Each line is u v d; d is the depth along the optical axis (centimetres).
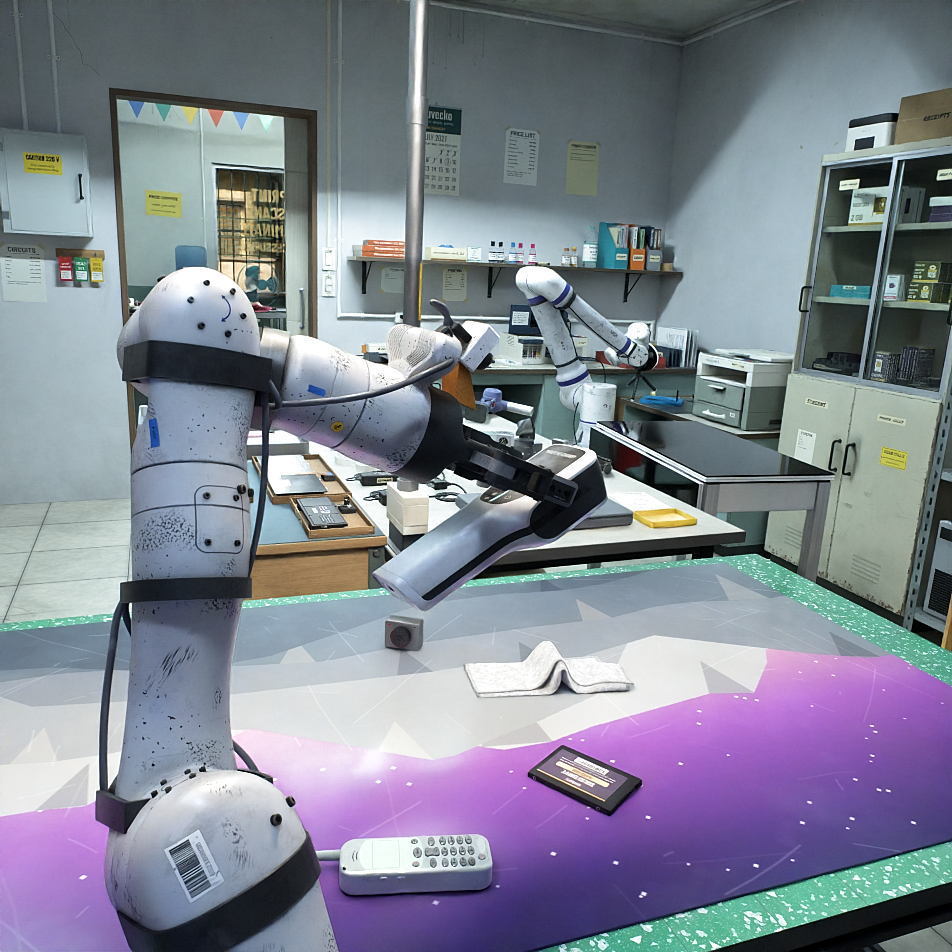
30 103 385.6
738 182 453.5
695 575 149.8
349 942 65.4
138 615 48.0
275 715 97.5
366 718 97.8
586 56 474.1
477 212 474.0
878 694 109.1
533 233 489.2
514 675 108.6
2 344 405.9
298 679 106.2
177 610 47.5
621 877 73.8
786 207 420.3
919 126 303.2
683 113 496.7
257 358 51.8
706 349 486.8
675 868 75.3
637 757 92.4
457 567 64.5
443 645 117.5
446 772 88.0
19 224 386.7
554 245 495.8
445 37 444.0
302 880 43.7
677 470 236.6
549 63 467.5
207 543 47.6
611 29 475.4
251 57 413.4
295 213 451.8
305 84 425.3
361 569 152.6
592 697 105.0
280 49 417.2
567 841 78.2
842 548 336.3
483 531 65.6
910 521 305.1
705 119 477.5
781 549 369.7
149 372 48.4
